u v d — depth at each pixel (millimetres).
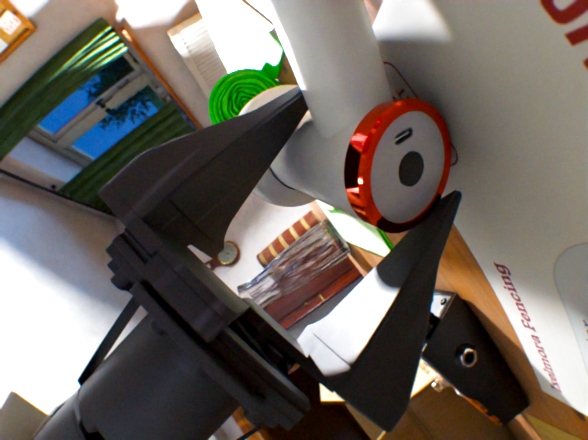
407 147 82
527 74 51
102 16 1098
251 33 205
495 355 152
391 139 78
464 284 151
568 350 84
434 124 85
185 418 79
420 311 73
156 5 1228
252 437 1798
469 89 70
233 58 320
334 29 69
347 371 69
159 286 70
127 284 78
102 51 1182
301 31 71
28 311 1091
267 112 90
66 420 75
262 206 2330
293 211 2284
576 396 88
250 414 68
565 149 52
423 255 78
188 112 1975
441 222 82
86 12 1029
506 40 50
